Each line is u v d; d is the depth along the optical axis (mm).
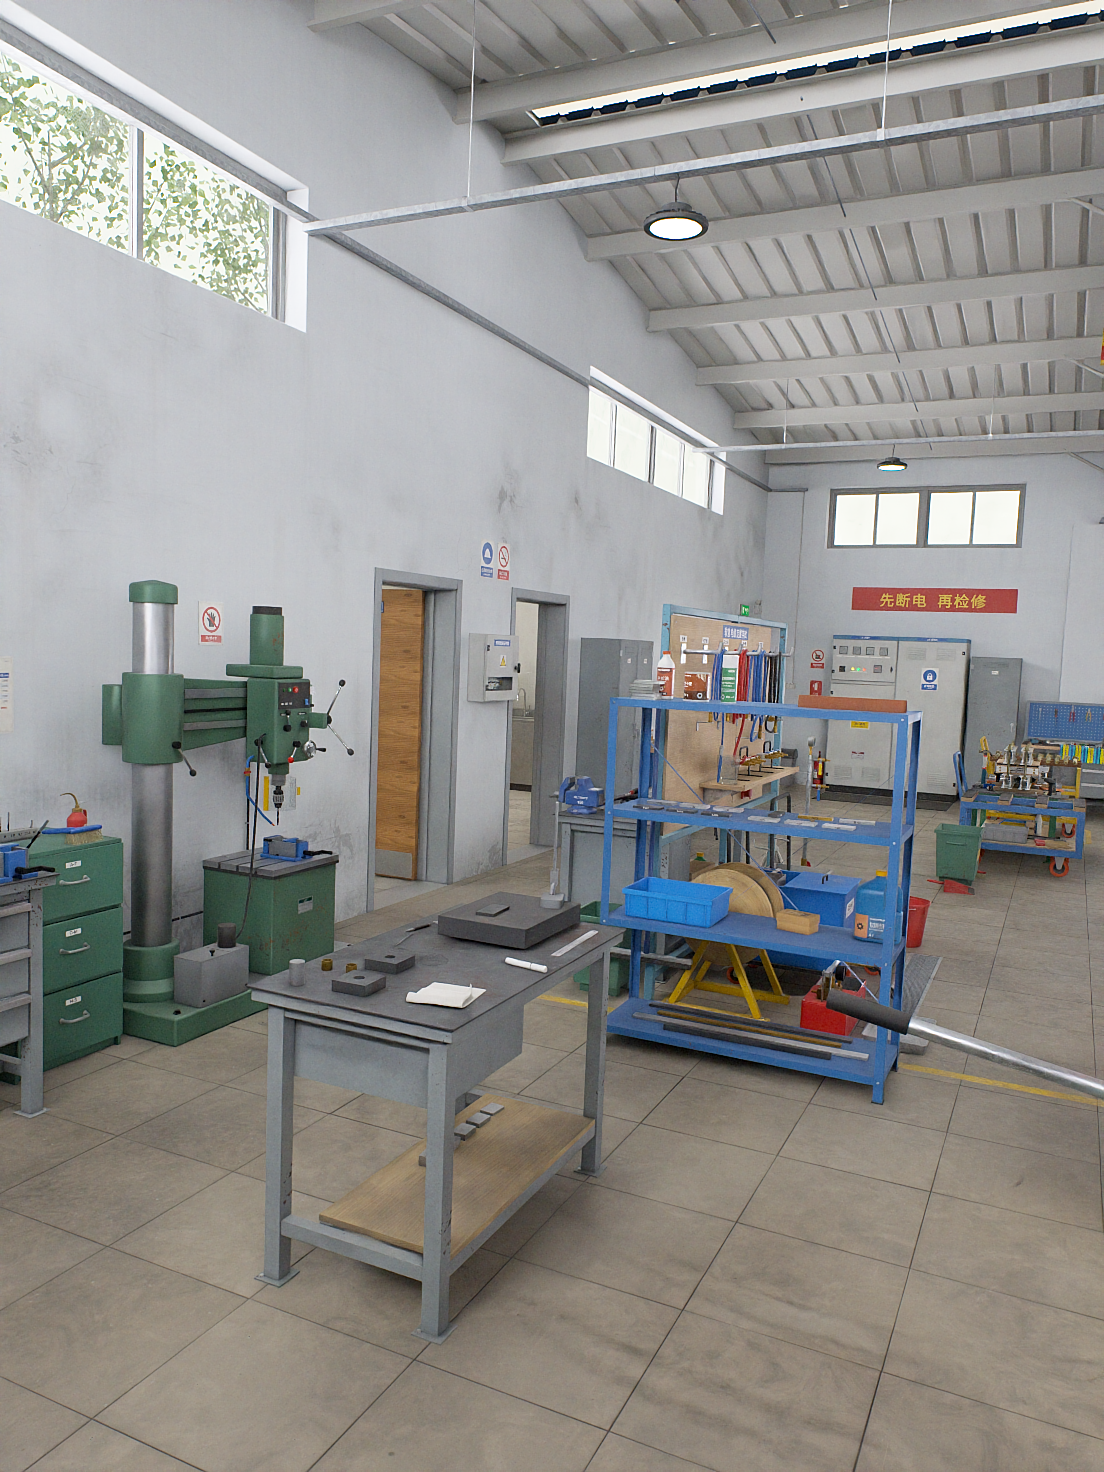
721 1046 4470
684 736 5297
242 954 4824
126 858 5057
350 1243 2775
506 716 8360
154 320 4971
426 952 3174
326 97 5932
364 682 6652
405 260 6712
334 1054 2817
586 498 9395
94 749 4844
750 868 5293
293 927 5186
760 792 6703
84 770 4803
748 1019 4779
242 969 4832
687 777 5386
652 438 11140
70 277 4551
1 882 3601
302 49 5730
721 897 4614
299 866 5177
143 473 4979
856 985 5289
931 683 13401
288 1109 2864
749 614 14319
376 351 6513
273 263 5899
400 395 6771
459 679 7655
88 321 4648
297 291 5930
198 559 5328
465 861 7950
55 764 4663
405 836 7797
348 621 6461
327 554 6234
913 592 13972
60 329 4526
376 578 6664
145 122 4767
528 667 13333
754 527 14226
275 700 5094
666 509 11201
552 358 8481
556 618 9204
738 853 6833
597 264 9244
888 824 4465
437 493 7239
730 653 5421
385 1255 2729
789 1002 5376
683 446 12039
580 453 9217
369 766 6766
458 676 7640
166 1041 4503
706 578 12565
